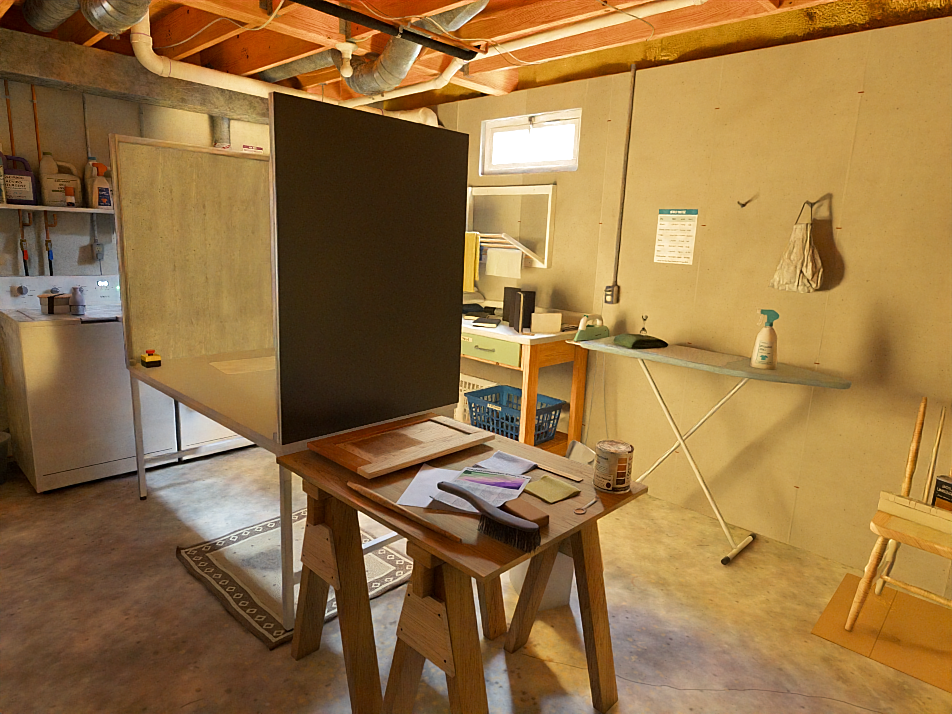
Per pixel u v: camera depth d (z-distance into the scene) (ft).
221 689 6.104
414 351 7.566
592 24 8.711
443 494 5.374
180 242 10.019
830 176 8.618
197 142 13.206
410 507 5.106
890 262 8.240
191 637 6.851
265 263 11.177
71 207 11.003
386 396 7.354
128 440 10.900
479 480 5.716
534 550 4.468
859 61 8.219
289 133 5.870
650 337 9.967
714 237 9.868
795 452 9.383
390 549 8.872
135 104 12.229
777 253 9.228
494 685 6.321
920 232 7.972
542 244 12.323
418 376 7.690
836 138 8.512
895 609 7.963
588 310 11.734
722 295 9.888
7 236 11.111
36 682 6.090
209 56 12.953
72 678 6.164
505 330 11.100
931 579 8.337
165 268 9.917
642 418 11.184
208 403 7.788
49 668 6.286
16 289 10.851
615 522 10.111
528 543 4.498
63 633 6.824
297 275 6.194
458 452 6.446
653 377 10.930
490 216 13.221
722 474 10.242
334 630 7.078
